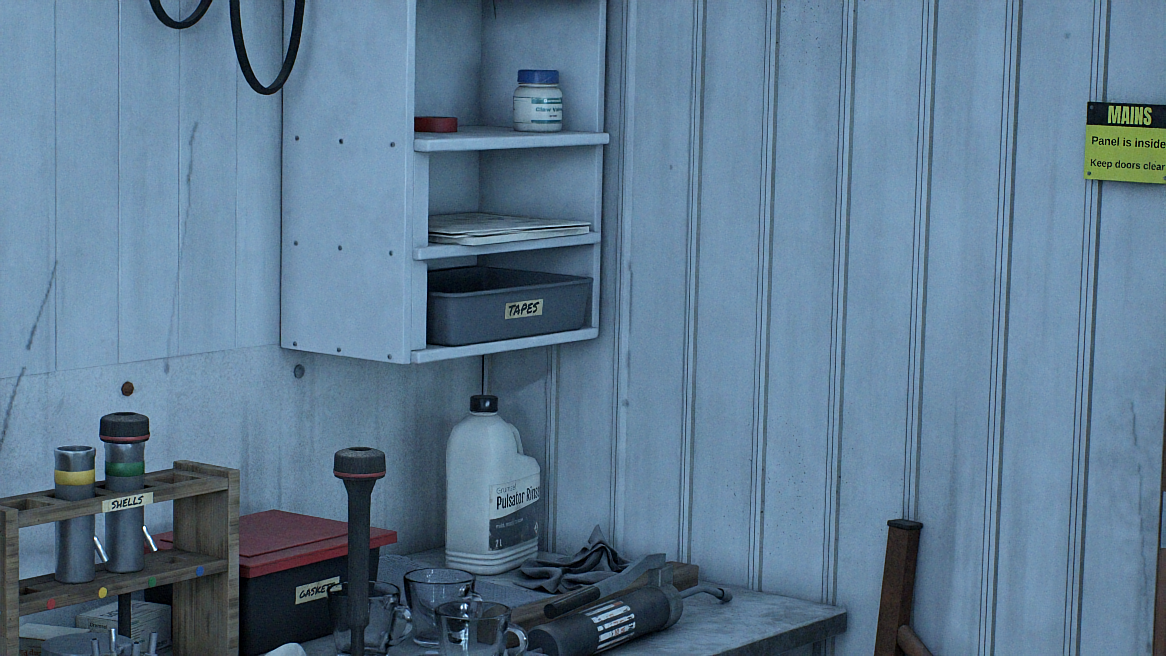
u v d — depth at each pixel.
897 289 3.321
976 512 3.277
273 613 3.077
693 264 3.512
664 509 3.584
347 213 3.316
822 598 3.428
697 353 3.526
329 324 3.352
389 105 3.255
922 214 3.283
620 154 3.573
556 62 3.593
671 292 3.545
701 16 3.470
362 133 3.288
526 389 3.719
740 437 3.493
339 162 3.317
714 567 3.539
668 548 3.585
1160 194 3.084
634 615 3.144
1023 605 3.246
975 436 3.268
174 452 3.281
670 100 3.518
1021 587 3.246
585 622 3.060
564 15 3.577
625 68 3.555
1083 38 3.129
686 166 3.511
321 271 3.353
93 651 2.709
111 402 3.186
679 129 3.513
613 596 3.309
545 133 3.479
